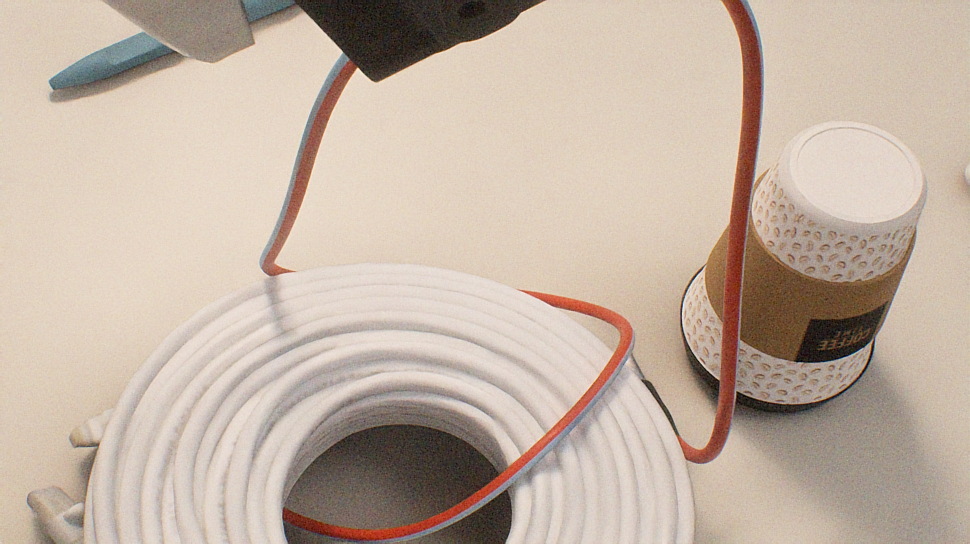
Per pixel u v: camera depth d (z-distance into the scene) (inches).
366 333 17.77
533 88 22.87
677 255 21.22
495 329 17.85
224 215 21.22
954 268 21.34
